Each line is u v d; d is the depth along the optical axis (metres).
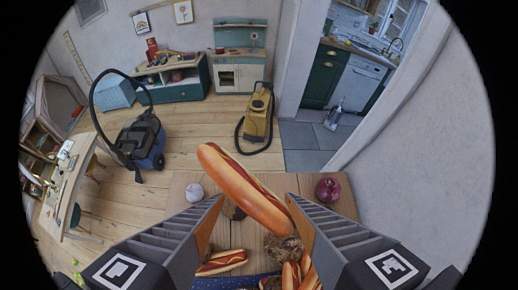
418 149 0.195
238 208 0.340
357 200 0.397
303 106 1.776
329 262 0.055
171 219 0.088
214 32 1.335
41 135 0.798
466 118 0.080
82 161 0.654
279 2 1.082
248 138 1.394
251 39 1.451
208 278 0.263
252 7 1.137
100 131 0.626
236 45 1.508
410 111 0.208
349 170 0.451
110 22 0.832
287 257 0.276
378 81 1.298
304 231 0.092
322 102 1.650
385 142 0.294
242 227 0.341
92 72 1.300
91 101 0.515
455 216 0.093
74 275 0.421
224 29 1.318
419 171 0.192
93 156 0.907
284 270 0.243
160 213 1.017
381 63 1.074
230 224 0.345
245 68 1.524
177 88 1.560
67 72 1.026
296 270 0.243
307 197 0.393
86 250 0.658
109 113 1.624
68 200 0.483
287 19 1.013
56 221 0.355
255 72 1.574
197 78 1.605
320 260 0.064
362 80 1.328
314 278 0.213
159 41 1.317
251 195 0.141
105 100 1.434
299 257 0.291
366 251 0.054
